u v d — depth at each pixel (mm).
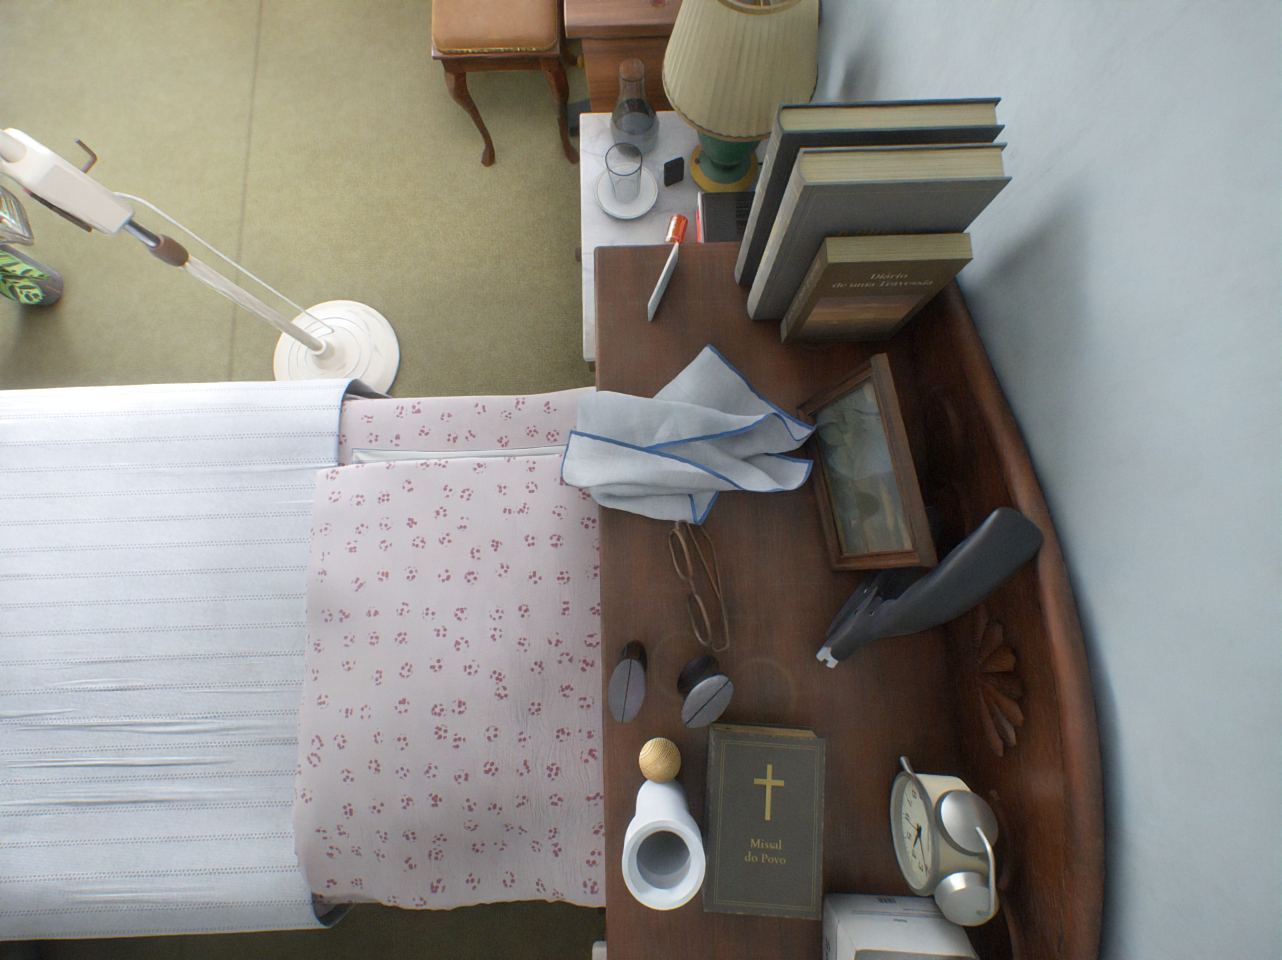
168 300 1750
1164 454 375
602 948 946
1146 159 381
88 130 1837
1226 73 327
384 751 928
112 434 1112
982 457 531
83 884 986
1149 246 381
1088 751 418
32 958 1440
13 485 1105
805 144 450
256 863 994
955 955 501
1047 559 450
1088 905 420
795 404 653
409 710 929
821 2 1042
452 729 926
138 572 1080
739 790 551
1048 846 458
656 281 675
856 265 492
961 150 440
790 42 797
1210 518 345
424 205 1800
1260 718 320
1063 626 435
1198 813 359
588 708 964
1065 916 433
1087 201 433
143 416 1119
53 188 878
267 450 1110
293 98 1857
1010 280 527
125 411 1123
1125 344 402
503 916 1493
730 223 1064
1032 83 489
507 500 1007
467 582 972
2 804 1015
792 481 630
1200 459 350
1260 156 310
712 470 608
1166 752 381
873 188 438
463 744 925
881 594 587
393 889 949
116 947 1480
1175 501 368
